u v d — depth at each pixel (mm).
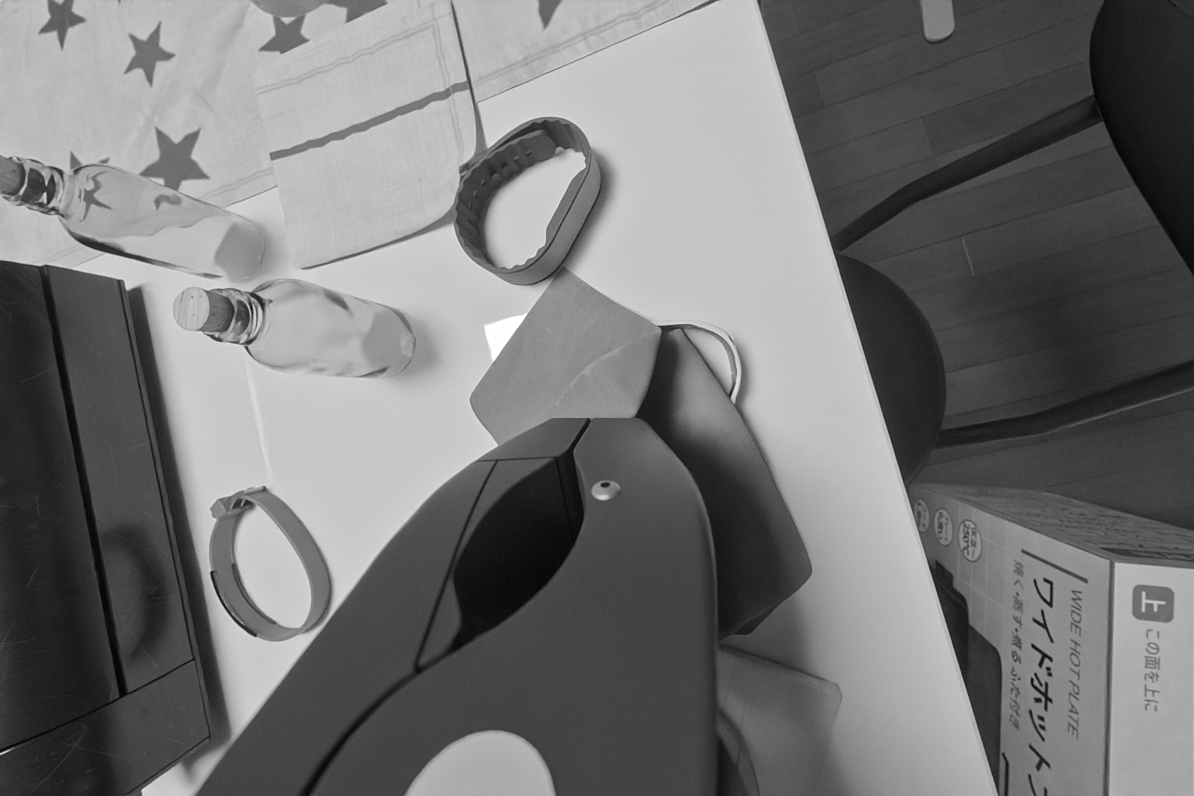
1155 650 422
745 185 217
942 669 198
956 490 762
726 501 196
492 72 241
